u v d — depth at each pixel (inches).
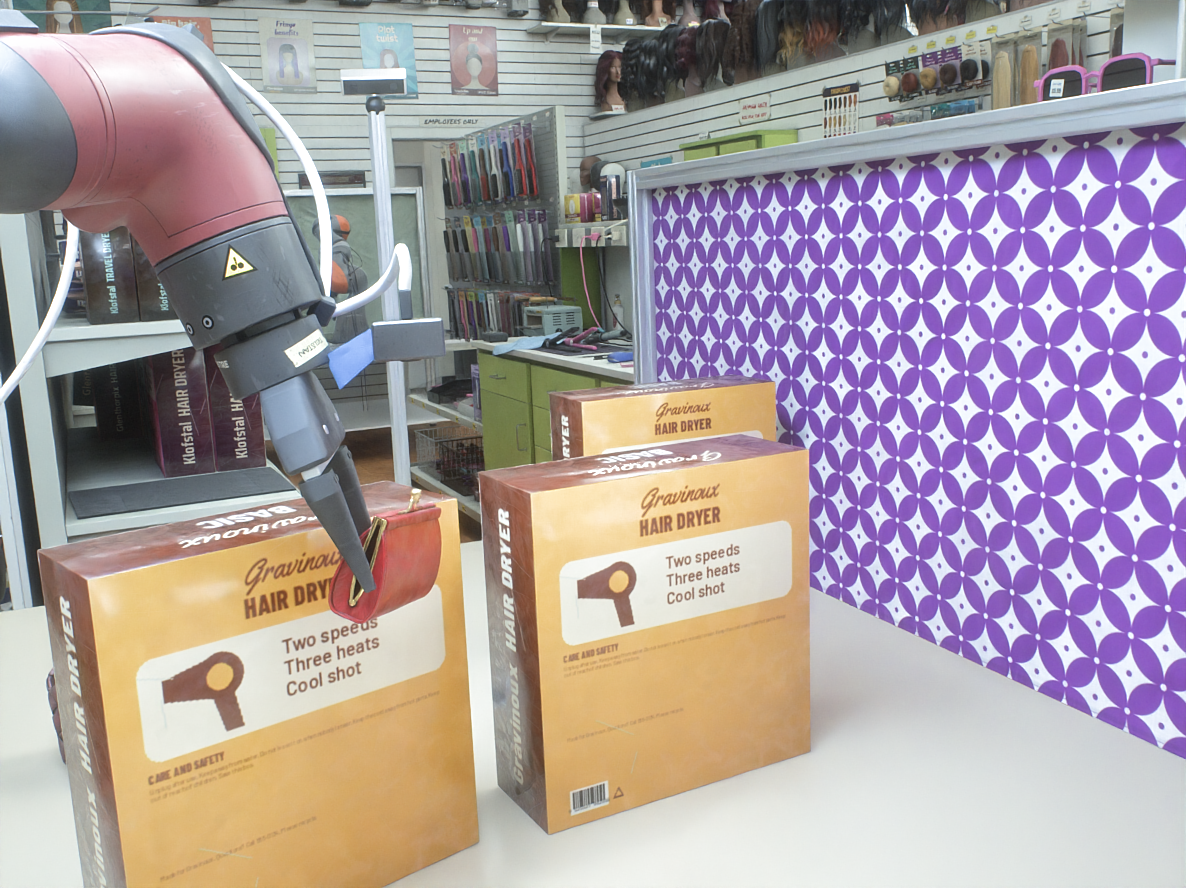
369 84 61.01
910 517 50.01
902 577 51.01
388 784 32.16
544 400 158.55
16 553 73.53
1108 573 40.18
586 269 189.67
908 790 36.74
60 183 20.84
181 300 24.88
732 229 61.24
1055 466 41.91
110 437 108.39
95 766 27.79
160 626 27.21
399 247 26.06
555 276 192.88
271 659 29.27
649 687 35.92
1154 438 37.76
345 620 30.61
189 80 23.80
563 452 53.35
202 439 89.65
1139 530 38.74
